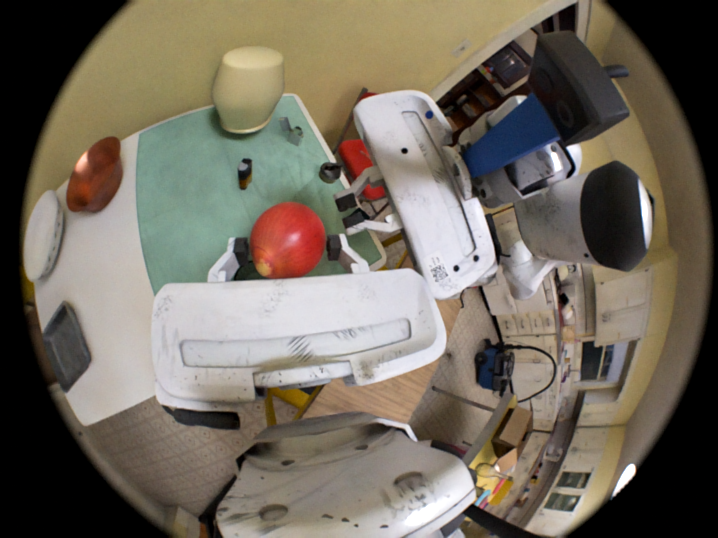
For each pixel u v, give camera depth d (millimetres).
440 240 154
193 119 306
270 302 104
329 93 593
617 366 862
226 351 80
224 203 331
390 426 75
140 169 221
